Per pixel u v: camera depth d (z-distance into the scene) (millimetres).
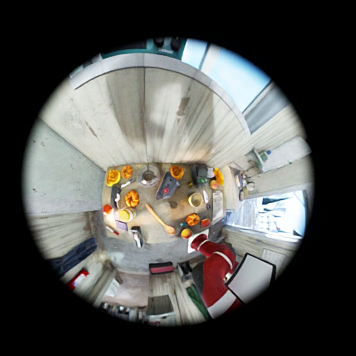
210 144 274
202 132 202
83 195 136
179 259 641
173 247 793
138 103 64
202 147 313
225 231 926
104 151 208
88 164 179
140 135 212
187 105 85
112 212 285
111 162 333
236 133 120
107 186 330
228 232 803
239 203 369
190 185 436
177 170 442
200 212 411
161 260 587
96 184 285
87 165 171
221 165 532
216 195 485
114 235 218
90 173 211
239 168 529
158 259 592
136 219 319
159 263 522
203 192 456
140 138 230
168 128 198
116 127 121
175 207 394
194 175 452
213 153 355
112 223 254
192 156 417
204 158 434
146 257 569
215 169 542
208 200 455
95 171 268
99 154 205
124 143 226
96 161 242
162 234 315
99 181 327
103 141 146
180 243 851
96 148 153
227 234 800
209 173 455
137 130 180
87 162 166
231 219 1252
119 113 72
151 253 650
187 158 444
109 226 234
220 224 1121
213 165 546
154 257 607
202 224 352
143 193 383
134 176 404
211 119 117
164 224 332
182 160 470
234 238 508
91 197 211
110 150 227
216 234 1000
